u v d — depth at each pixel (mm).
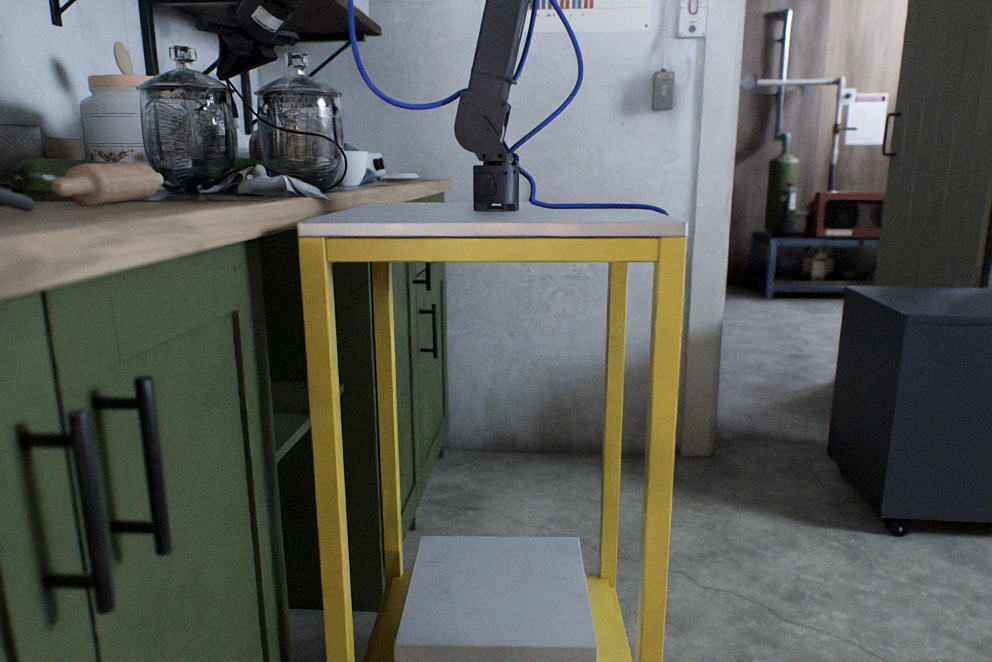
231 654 783
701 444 2380
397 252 776
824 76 5383
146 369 611
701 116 2144
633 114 2167
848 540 1854
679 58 2122
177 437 663
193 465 694
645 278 2278
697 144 2174
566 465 2322
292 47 2192
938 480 1809
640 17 2102
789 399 2970
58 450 491
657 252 771
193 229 631
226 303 741
